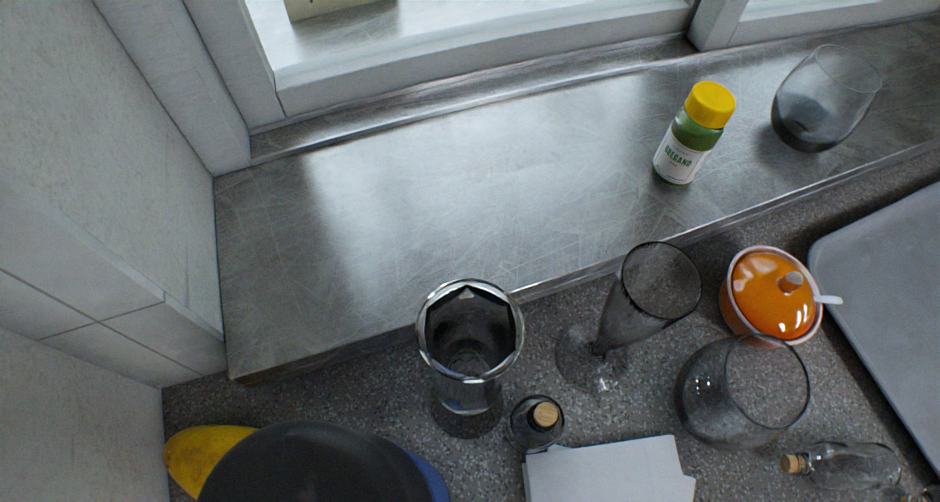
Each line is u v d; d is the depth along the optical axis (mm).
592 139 449
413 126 458
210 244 379
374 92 473
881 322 407
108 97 257
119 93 273
